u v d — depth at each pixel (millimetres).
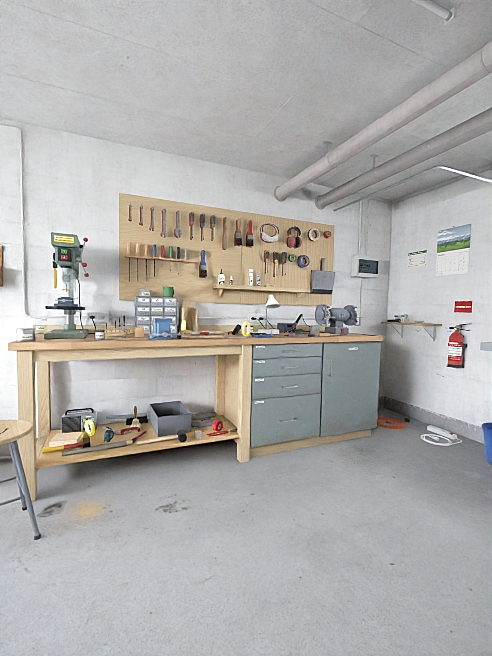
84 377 2398
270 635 1060
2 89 1826
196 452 2404
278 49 1508
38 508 1702
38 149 2197
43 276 2254
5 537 1484
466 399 2795
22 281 2209
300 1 1272
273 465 2225
